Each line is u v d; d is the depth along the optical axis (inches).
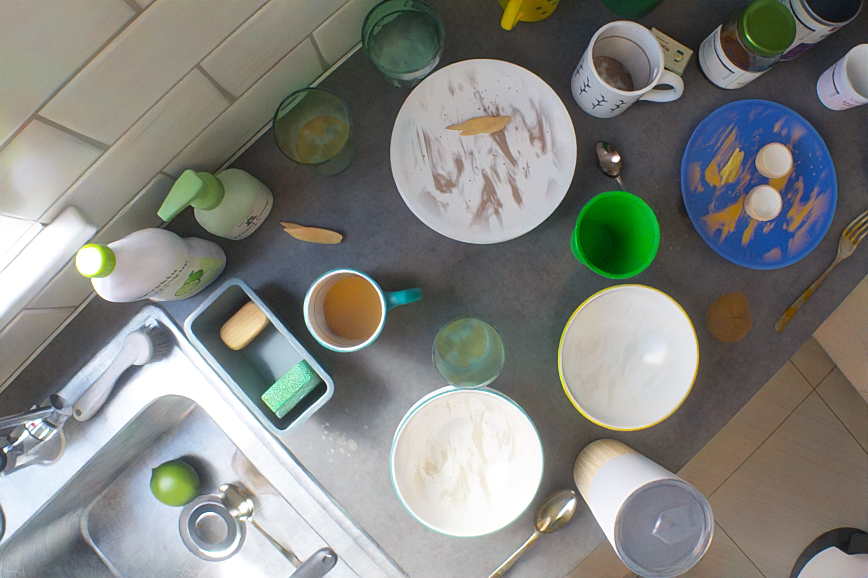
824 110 27.39
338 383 26.81
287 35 21.93
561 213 27.12
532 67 27.35
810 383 62.72
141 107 18.53
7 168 15.73
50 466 26.48
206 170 26.11
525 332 26.94
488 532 23.08
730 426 62.49
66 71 14.65
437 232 27.06
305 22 22.13
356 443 26.72
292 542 33.13
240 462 33.23
